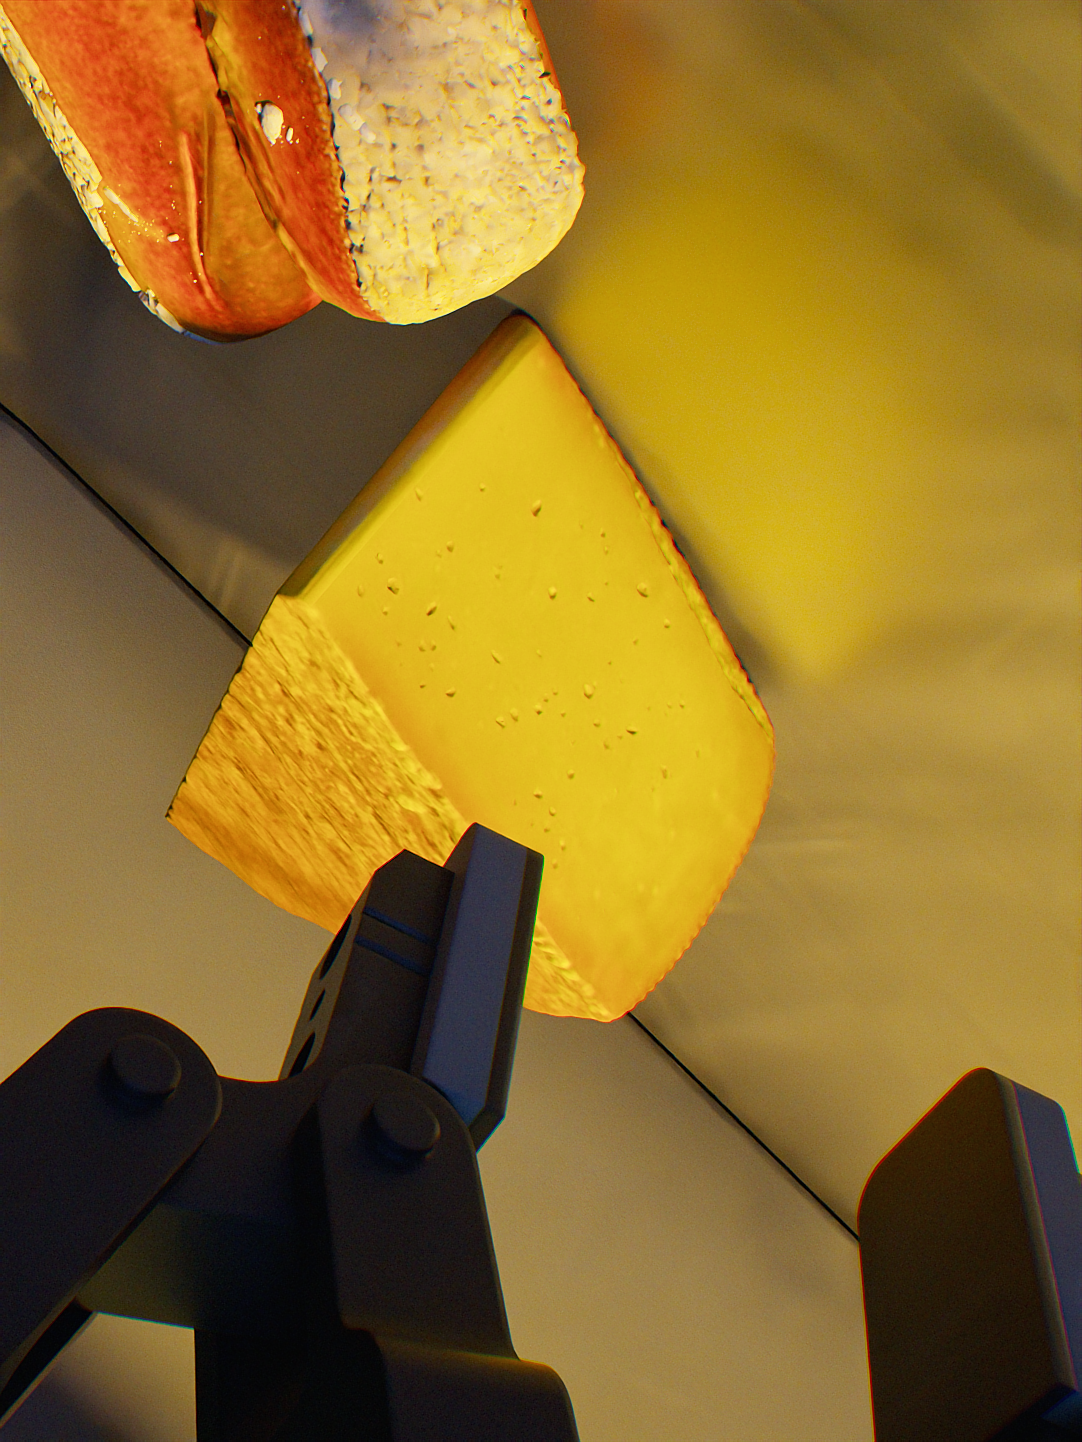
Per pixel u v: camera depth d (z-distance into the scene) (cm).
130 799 40.5
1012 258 23.1
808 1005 38.0
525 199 24.3
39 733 40.4
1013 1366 11.9
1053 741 28.3
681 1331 40.3
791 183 24.7
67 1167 10.1
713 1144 42.4
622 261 27.8
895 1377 13.3
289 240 26.5
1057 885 30.4
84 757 40.5
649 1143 41.8
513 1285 39.3
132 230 29.0
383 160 24.1
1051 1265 12.3
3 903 38.6
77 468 43.4
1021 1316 12.1
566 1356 39.1
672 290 27.5
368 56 23.4
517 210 24.3
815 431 27.4
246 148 25.9
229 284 28.9
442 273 24.8
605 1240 40.5
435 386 32.8
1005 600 27.1
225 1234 10.9
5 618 41.1
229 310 29.3
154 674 41.9
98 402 40.8
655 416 29.6
